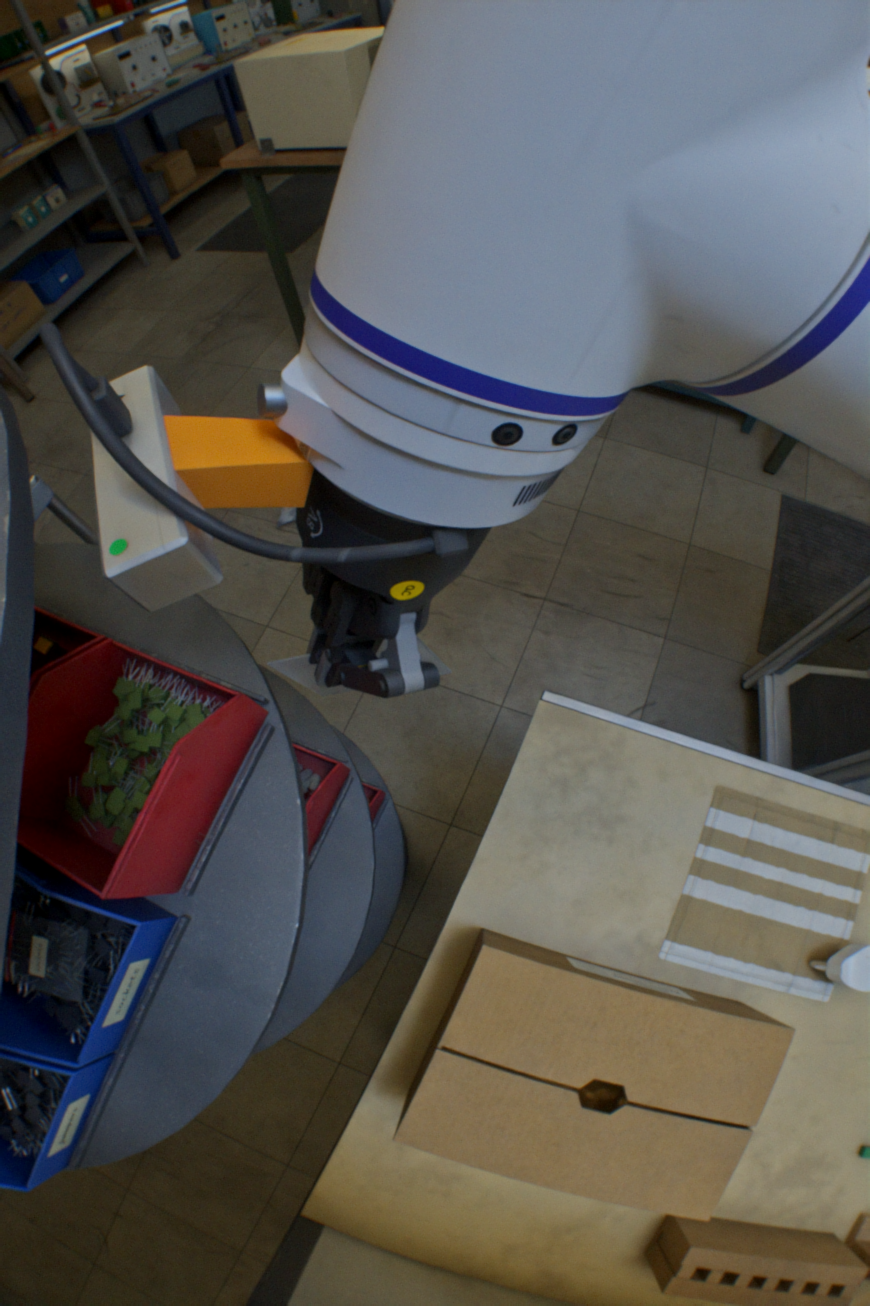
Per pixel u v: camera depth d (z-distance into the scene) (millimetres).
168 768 287
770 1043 354
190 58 2039
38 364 2214
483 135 82
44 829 320
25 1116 256
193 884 335
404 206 99
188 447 158
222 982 316
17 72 1296
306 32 2193
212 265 2373
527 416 138
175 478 149
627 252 97
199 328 2149
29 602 140
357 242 112
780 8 51
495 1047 378
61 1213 941
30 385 2152
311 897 573
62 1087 272
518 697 1419
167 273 2398
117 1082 290
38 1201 953
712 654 1416
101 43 1738
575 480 1660
